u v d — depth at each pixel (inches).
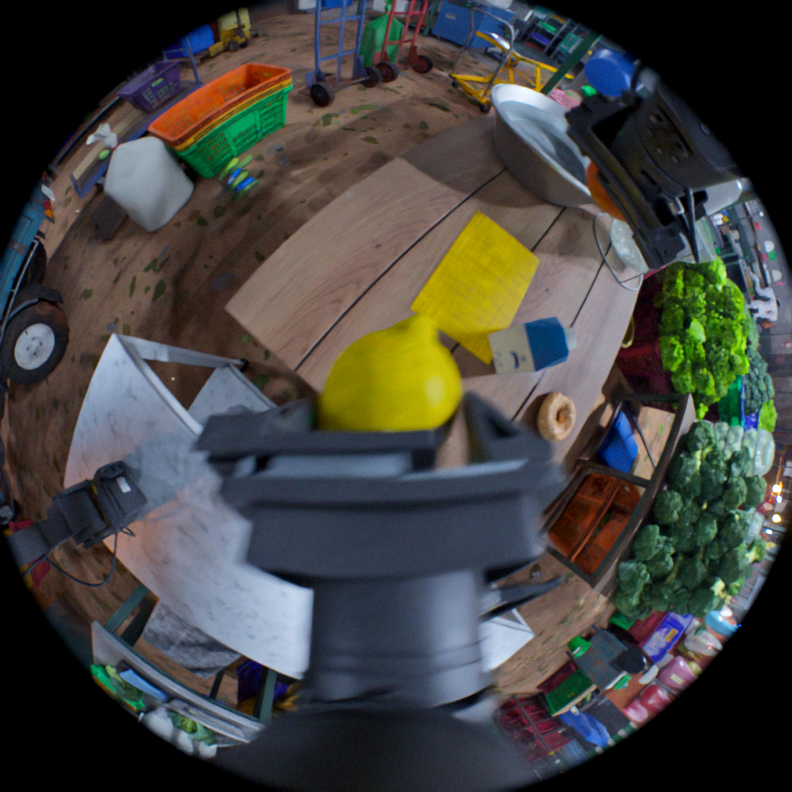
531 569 51.59
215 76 29.76
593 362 18.32
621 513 46.21
